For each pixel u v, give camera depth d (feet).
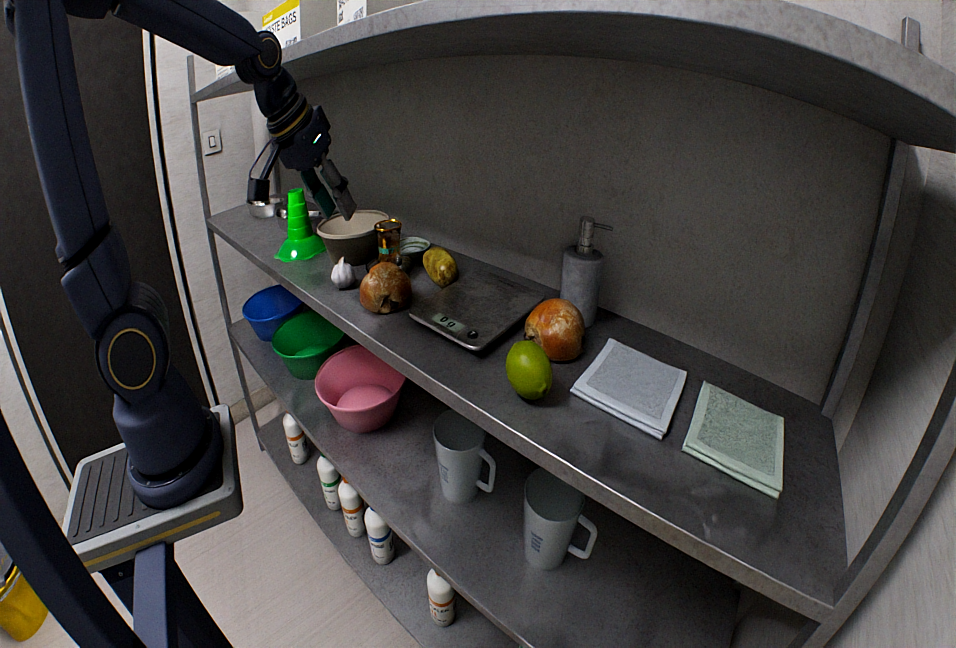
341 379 3.826
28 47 0.421
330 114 3.686
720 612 2.088
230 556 4.179
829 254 1.438
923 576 0.569
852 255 1.351
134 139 3.663
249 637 3.431
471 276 2.578
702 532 1.153
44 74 0.494
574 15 0.938
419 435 3.463
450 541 2.640
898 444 0.972
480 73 2.453
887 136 1.064
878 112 0.768
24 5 0.364
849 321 1.427
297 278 2.678
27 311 2.777
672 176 1.896
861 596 0.743
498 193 2.680
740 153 1.618
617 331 2.200
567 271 2.137
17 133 2.161
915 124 0.617
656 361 1.904
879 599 0.773
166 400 1.036
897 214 1.125
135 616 0.783
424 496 2.942
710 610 2.114
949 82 0.340
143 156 3.843
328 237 2.680
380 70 3.037
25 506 0.358
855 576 0.761
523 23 1.145
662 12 0.766
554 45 1.634
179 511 1.052
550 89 2.185
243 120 4.959
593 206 2.260
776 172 1.521
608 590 2.327
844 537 1.014
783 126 1.427
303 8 2.257
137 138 3.696
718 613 2.085
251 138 5.159
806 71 0.768
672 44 1.078
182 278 5.059
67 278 0.693
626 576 2.398
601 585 2.360
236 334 4.671
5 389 2.548
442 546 2.605
